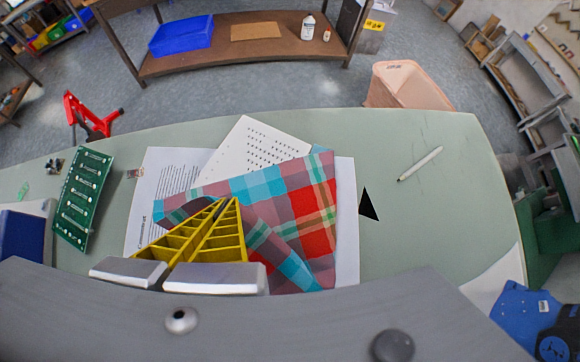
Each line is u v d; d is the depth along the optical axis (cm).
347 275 19.9
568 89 97.2
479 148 29.6
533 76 142.9
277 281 17.1
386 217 22.8
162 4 191.1
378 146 26.6
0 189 16.2
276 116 26.8
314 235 20.1
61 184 19.6
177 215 15.0
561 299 19.8
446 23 265.5
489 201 25.3
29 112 109.4
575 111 94.6
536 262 28.7
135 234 19.1
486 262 21.1
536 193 37.9
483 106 164.1
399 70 112.4
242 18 147.9
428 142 28.1
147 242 19.0
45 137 101.3
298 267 17.0
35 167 19.6
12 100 89.2
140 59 139.9
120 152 22.8
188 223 8.7
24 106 112.0
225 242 7.2
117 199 20.3
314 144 25.3
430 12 274.1
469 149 29.0
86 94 121.6
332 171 22.5
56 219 16.1
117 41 82.5
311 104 129.6
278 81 135.6
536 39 118.1
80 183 18.2
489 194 25.8
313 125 26.8
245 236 15.2
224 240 7.1
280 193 19.5
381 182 24.5
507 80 183.6
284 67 142.2
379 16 122.1
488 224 23.6
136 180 21.6
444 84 163.9
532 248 30.3
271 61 144.0
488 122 154.1
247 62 141.7
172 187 21.7
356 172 24.7
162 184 21.7
